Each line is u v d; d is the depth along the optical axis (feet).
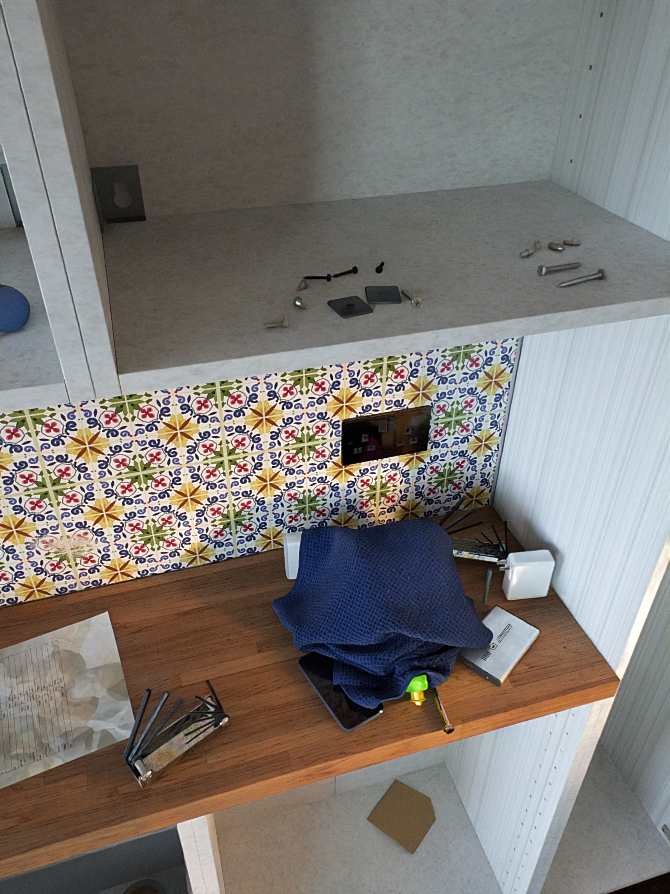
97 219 2.318
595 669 3.273
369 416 3.527
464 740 5.185
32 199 1.428
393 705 3.115
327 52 2.489
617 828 5.333
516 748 4.325
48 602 3.589
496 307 2.007
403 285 2.131
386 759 3.030
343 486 3.767
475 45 2.621
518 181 2.981
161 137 2.488
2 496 3.198
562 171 2.915
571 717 3.609
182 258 2.299
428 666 3.207
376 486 3.838
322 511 3.828
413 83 2.632
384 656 3.110
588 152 2.741
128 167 2.455
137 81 2.373
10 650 3.352
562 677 3.236
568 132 2.839
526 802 4.324
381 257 2.312
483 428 3.821
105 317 1.616
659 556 2.828
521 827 4.463
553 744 3.850
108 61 2.318
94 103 2.373
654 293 2.080
